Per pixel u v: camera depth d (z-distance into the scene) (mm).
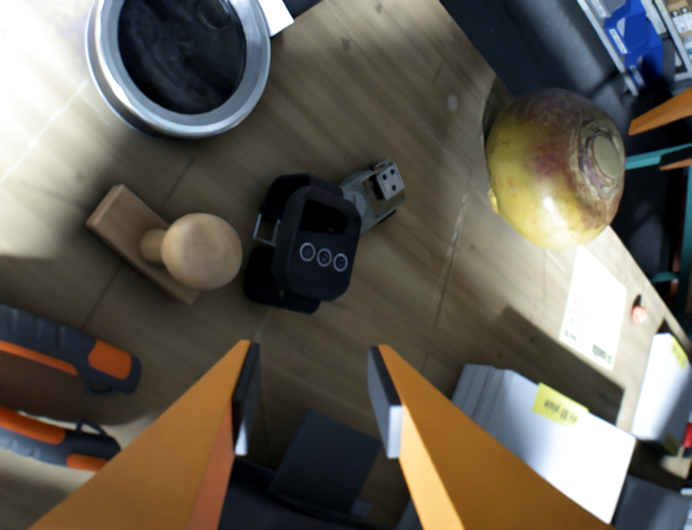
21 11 238
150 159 268
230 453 66
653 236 2900
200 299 263
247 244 292
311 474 230
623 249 616
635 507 458
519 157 387
